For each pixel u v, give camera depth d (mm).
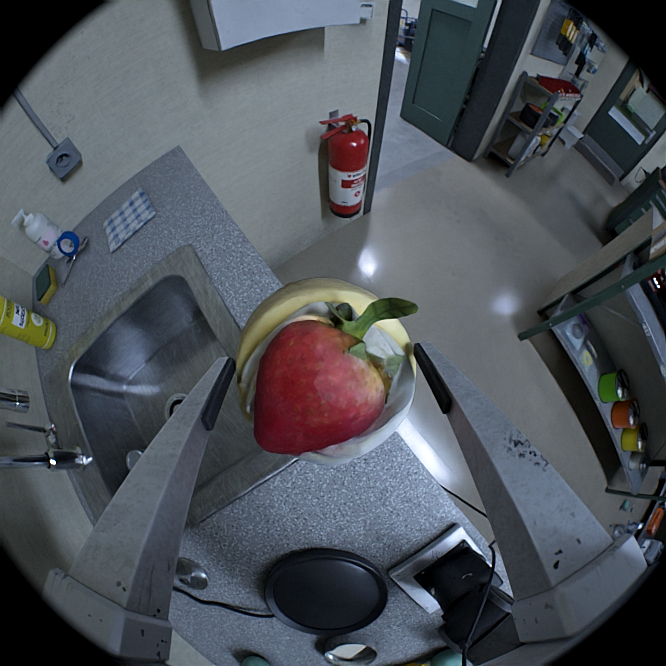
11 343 293
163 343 544
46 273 394
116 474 343
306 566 274
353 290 97
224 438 498
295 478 329
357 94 738
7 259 326
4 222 263
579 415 1180
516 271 1453
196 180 486
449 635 137
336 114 777
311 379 67
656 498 522
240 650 213
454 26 849
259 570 281
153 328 486
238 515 309
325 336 72
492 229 1543
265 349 86
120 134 394
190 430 61
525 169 1787
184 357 546
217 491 316
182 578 245
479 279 1429
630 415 761
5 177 199
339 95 708
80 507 278
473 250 1486
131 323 429
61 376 354
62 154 294
